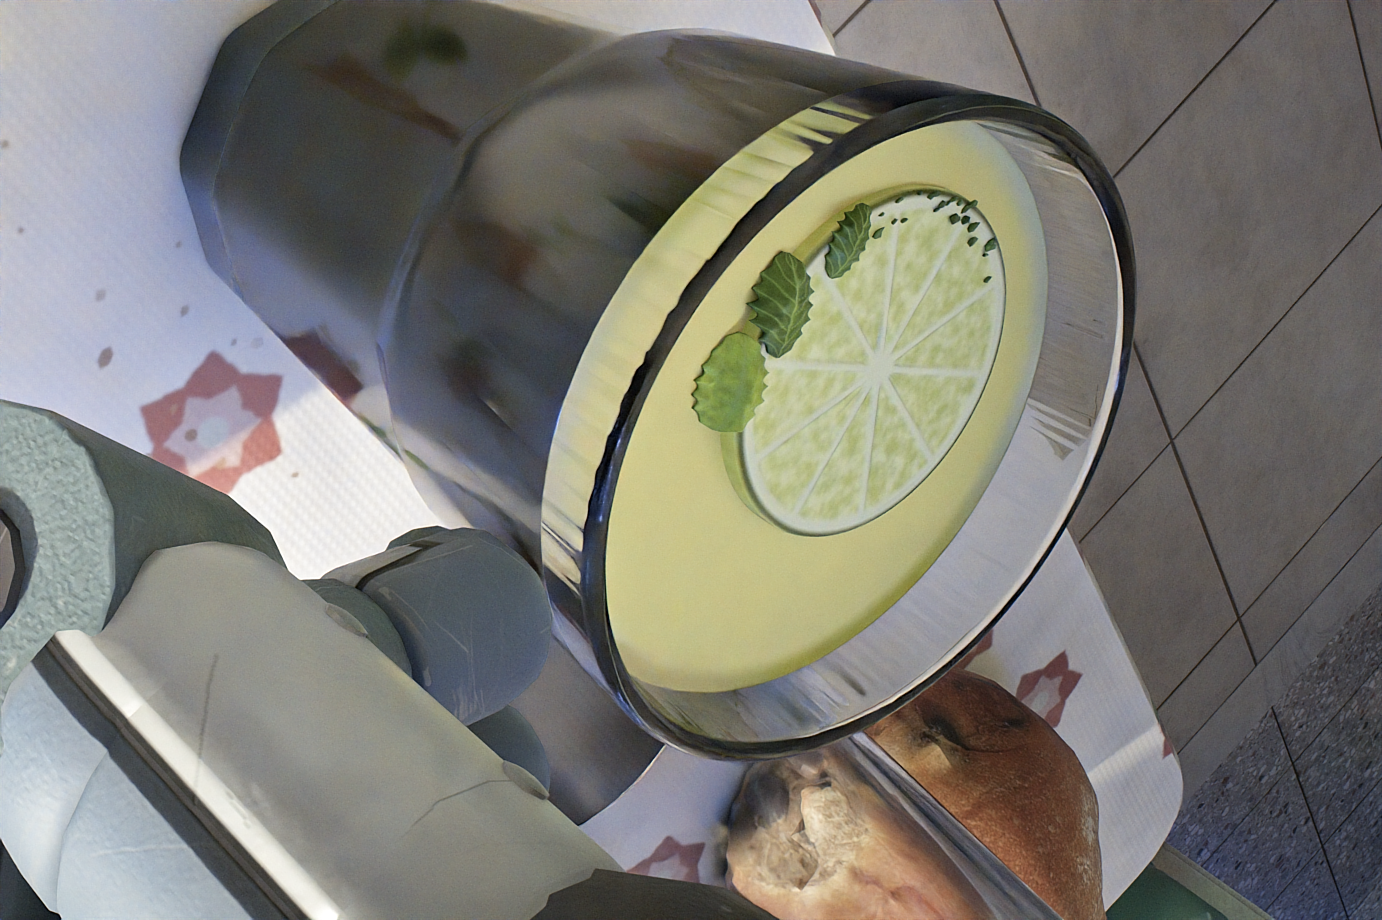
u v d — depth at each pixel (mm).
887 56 1400
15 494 70
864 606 206
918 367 191
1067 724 462
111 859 60
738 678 200
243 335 293
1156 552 1874
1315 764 2276
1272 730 2173
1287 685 2142
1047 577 430
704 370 177
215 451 300
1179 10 1547
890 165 179
